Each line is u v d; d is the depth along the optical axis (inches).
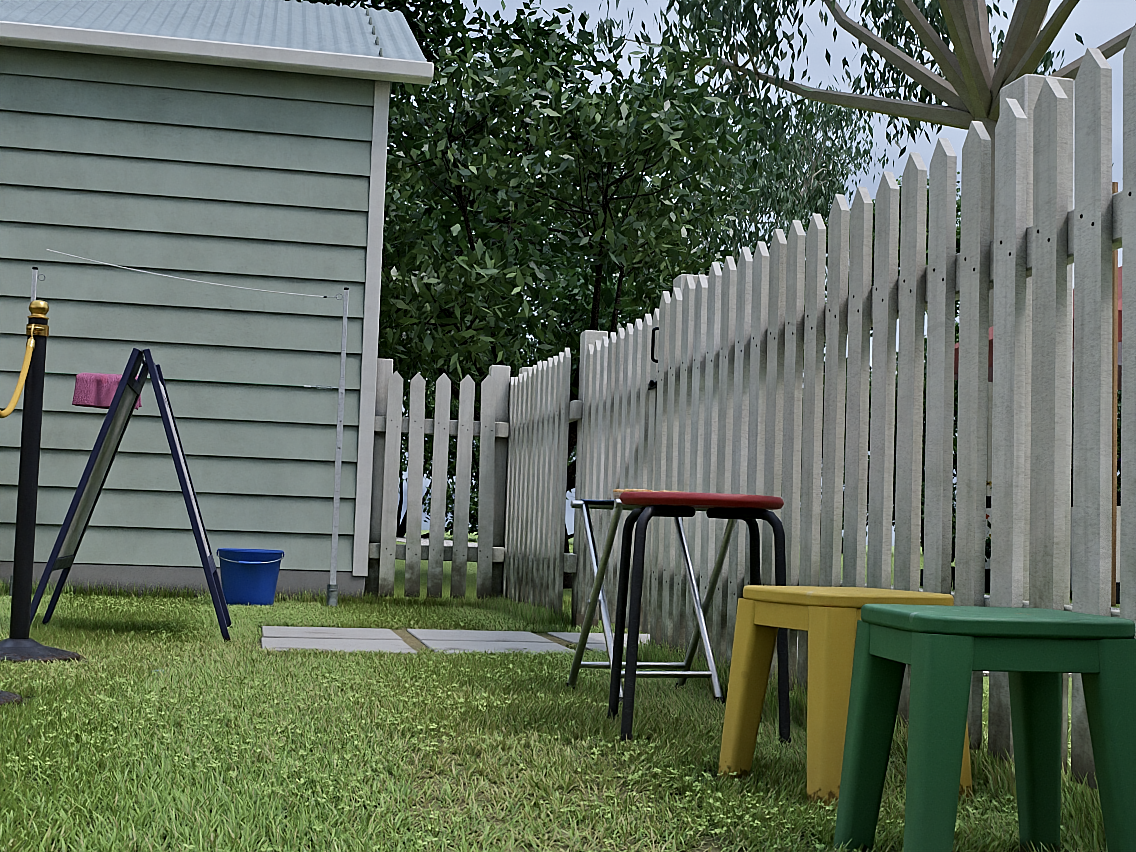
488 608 253.86
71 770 79.96
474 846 67.34
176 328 255.66
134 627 184.18
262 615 214.53
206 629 181.51
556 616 216.25
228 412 256.54
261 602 239.13
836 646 80.10
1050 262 84.36
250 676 134.25
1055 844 68.05
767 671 87.40
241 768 82.08
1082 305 80.79
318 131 262.91
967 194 94.94
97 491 186.70
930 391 98.90
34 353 145.98
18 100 252.35
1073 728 79.55
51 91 253.76
